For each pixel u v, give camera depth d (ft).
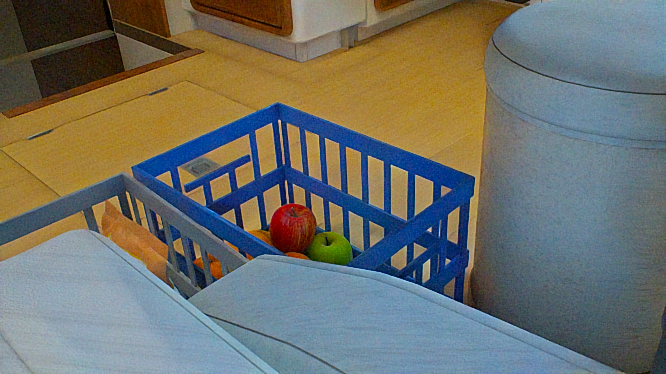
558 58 2.102
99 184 2.665
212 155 4.478
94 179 4.271
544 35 2.252
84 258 1.061
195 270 2.748
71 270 1.037
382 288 1.168
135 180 2.666
